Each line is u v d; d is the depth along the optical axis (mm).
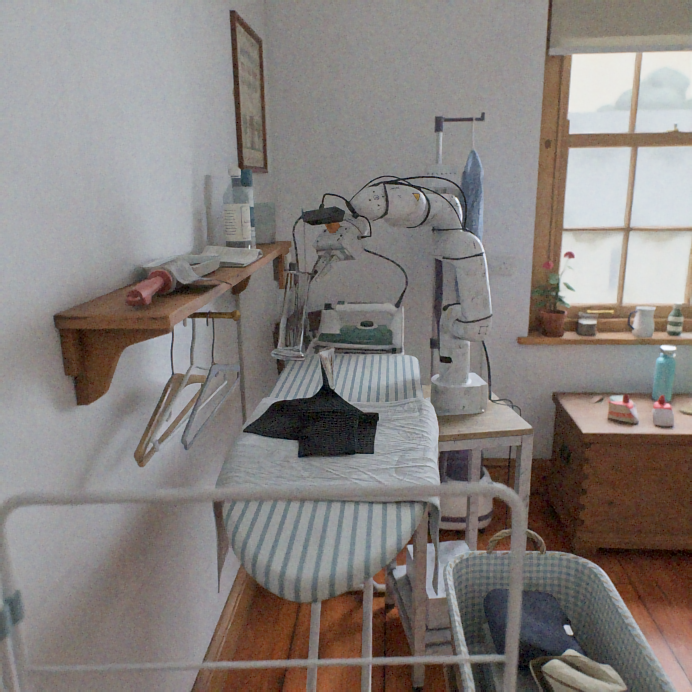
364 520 943
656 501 2227
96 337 923
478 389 1638
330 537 899
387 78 2380
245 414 2011
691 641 1875
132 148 1153
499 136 2406
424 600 1626
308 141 2458
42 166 857
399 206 1423
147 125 1223
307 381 1600
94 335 922
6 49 776
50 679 883
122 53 1109
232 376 1889
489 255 2514
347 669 1785
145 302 903
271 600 2083
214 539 1705
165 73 1319
